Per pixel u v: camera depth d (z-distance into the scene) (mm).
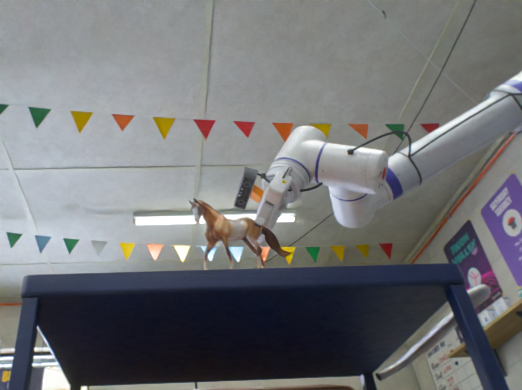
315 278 687
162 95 2744
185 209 3627
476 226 3420
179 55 2535
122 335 789
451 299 689
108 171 3245
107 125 2910
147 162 3190
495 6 2388
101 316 727
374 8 2368
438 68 2553
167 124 2671
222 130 2986
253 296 695
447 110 2934
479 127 1186
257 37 2469
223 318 752
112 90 2700
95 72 2598
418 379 4250
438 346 3896
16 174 3228
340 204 1189
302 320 772
